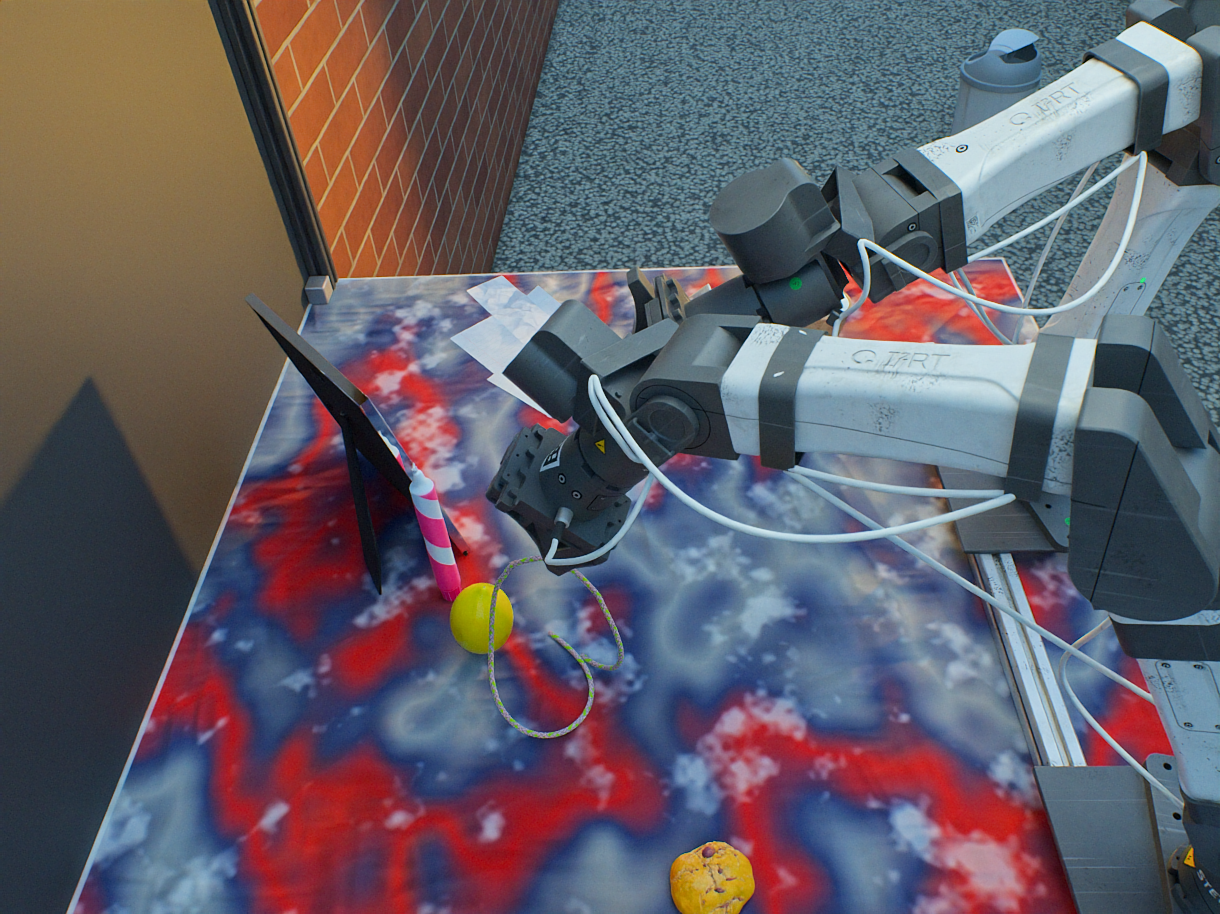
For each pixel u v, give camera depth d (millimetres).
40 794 698
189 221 946
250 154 1097
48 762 708
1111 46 634
